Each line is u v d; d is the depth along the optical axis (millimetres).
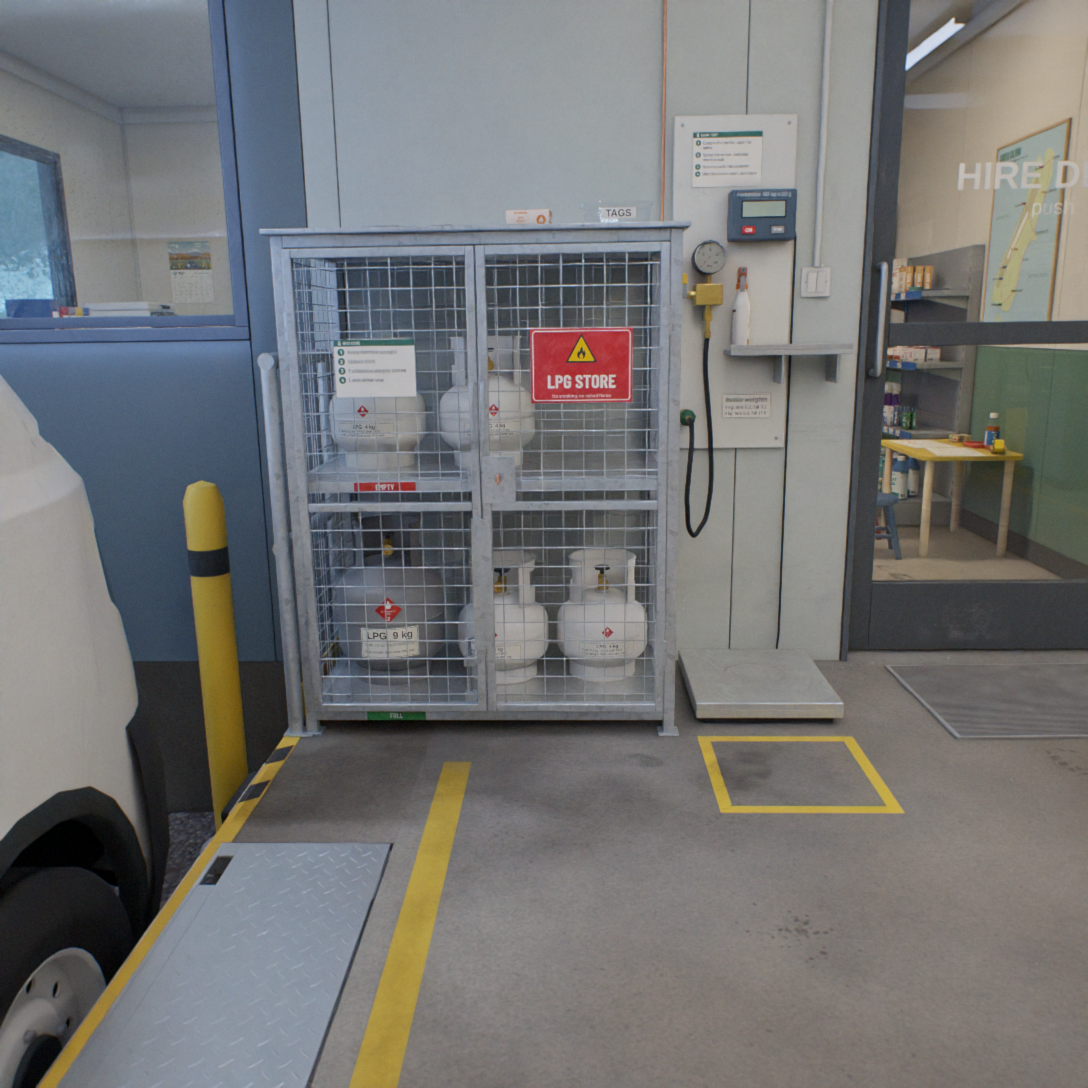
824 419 2929
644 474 2446
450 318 2900
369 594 2641
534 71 2735
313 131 2793
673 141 2753
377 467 2409
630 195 2802
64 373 2979
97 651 1880
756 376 2891
